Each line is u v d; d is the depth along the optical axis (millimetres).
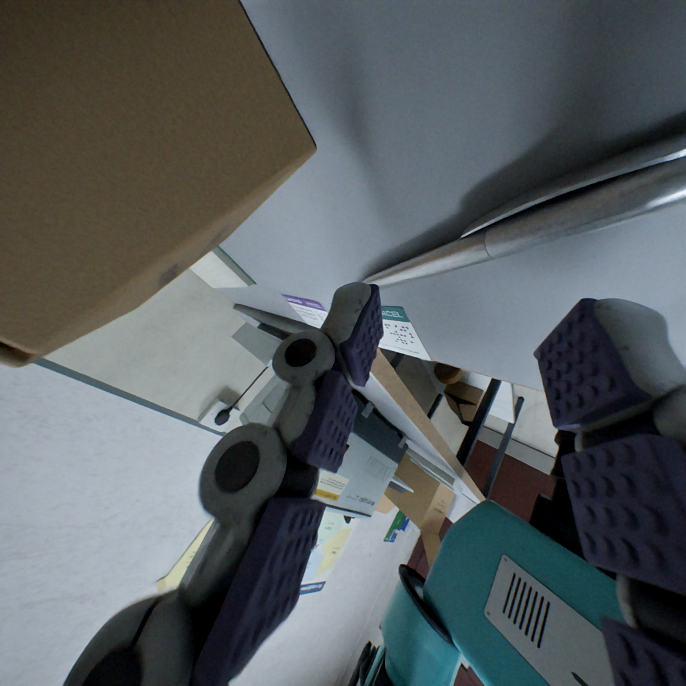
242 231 209
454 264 83
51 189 51
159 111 60
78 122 52
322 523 1231
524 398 1553
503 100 52
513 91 50
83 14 50
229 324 721
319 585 1329
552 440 1794
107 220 58
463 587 419
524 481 1995
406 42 54
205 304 666
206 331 681
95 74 53
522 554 401
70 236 54
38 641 567
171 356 635
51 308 54
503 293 94
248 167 76
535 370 120
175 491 711
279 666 1232
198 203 69
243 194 76
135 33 55
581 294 76
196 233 70
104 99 54
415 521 995
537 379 124
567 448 505
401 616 431
